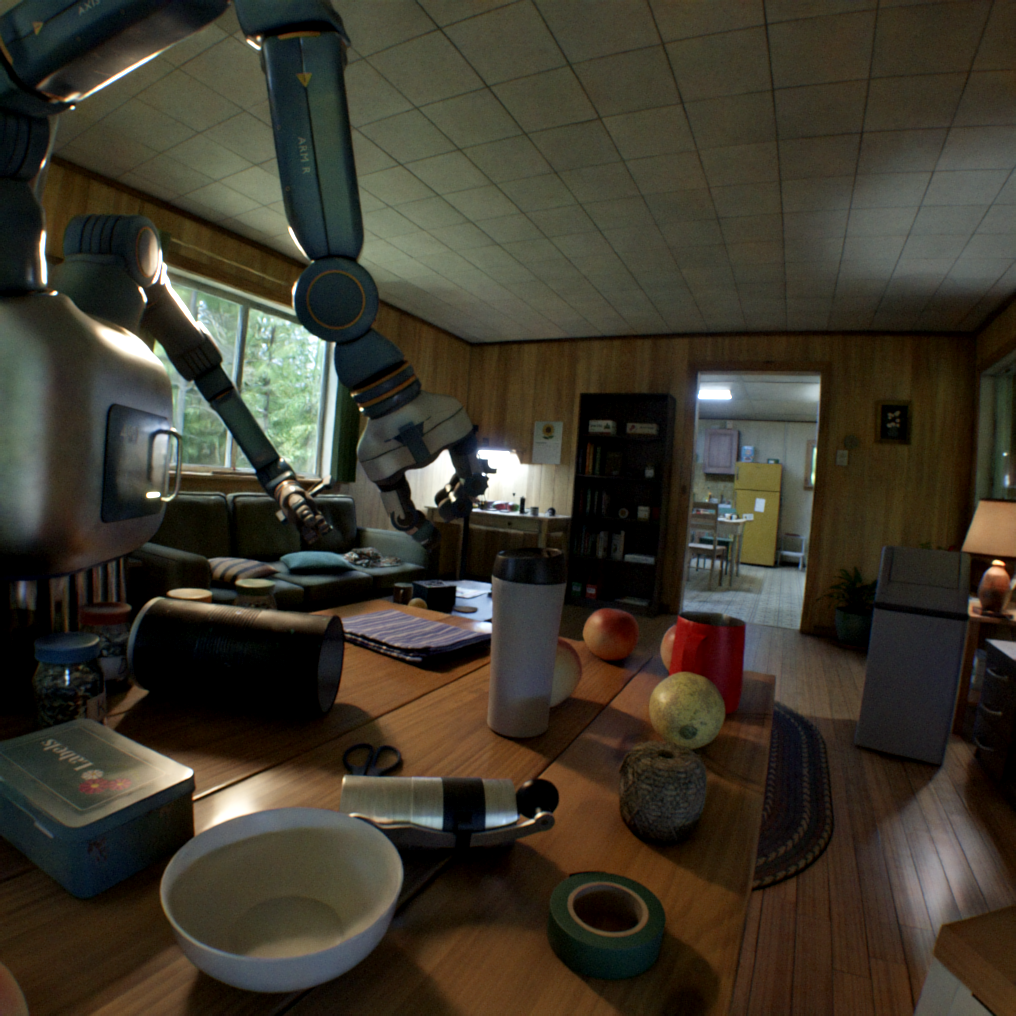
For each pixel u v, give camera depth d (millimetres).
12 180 462
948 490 3705
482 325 4900
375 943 235
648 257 3154
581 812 413
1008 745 1660
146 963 226
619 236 2916
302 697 522
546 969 257
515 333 5091
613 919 297
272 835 306
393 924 282
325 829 313
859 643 3696
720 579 6303
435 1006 229
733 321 4155
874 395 3951
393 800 338
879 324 3774
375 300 442
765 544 8361
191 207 2769
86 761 317
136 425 614
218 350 1090
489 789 358
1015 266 2516
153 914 259
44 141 468
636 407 4785
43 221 495
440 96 1855
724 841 377
